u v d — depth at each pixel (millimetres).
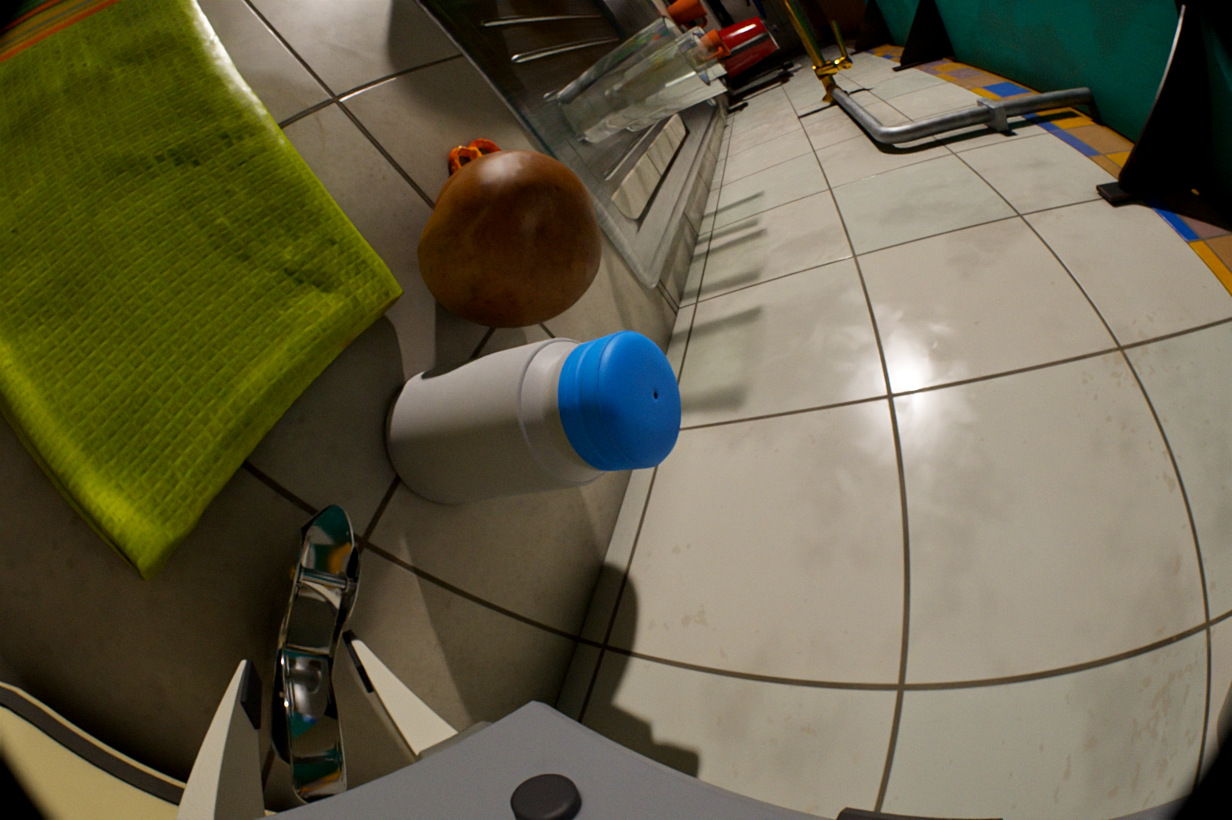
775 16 1224
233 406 92
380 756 107
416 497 155
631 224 336
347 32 140
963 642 99
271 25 103
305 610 90
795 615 152
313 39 124
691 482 240
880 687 109
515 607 181
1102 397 102
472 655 156
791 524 184
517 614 181
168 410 76
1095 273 126
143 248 70
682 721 145
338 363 138
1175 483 55
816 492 186
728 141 706
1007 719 67
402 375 160
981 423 147
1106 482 86
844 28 1152
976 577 111
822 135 476
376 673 73
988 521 121
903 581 132
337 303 125
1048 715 56
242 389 95
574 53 336
